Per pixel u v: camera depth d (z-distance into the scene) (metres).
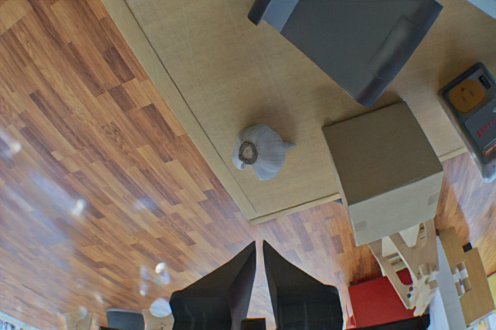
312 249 2.411
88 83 1.194
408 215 0.358
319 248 2.418
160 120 1.384
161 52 0.295
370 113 0.376
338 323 0.138
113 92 1.246
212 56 0.307
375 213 0.341
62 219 1.791
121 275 2.384
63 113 1.269
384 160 0.334
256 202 0.480
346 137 0.368
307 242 2.318
